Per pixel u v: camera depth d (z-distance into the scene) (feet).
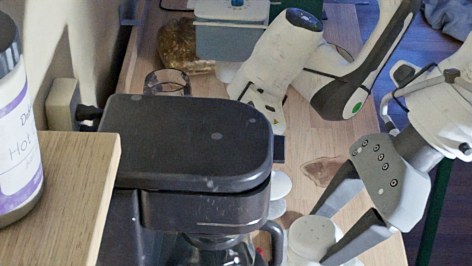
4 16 1.581
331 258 2.601
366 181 2.555
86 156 1.879
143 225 3.286
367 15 12.168
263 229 3.602
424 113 2.396
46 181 1.803
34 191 1.705
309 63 4.277
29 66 3.384
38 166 1.710
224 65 4.968
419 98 2.427
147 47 5.791
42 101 3.620
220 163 3.159
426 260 7.143
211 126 3.357
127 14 6.120
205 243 3.492
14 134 1.577
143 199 3.183
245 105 3.488
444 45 11.491
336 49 5.626
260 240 4.220
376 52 4.173
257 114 3.435
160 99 3.510
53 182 1.800
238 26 4.697
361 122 5.102
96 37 4.886
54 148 1.900
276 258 3.714
